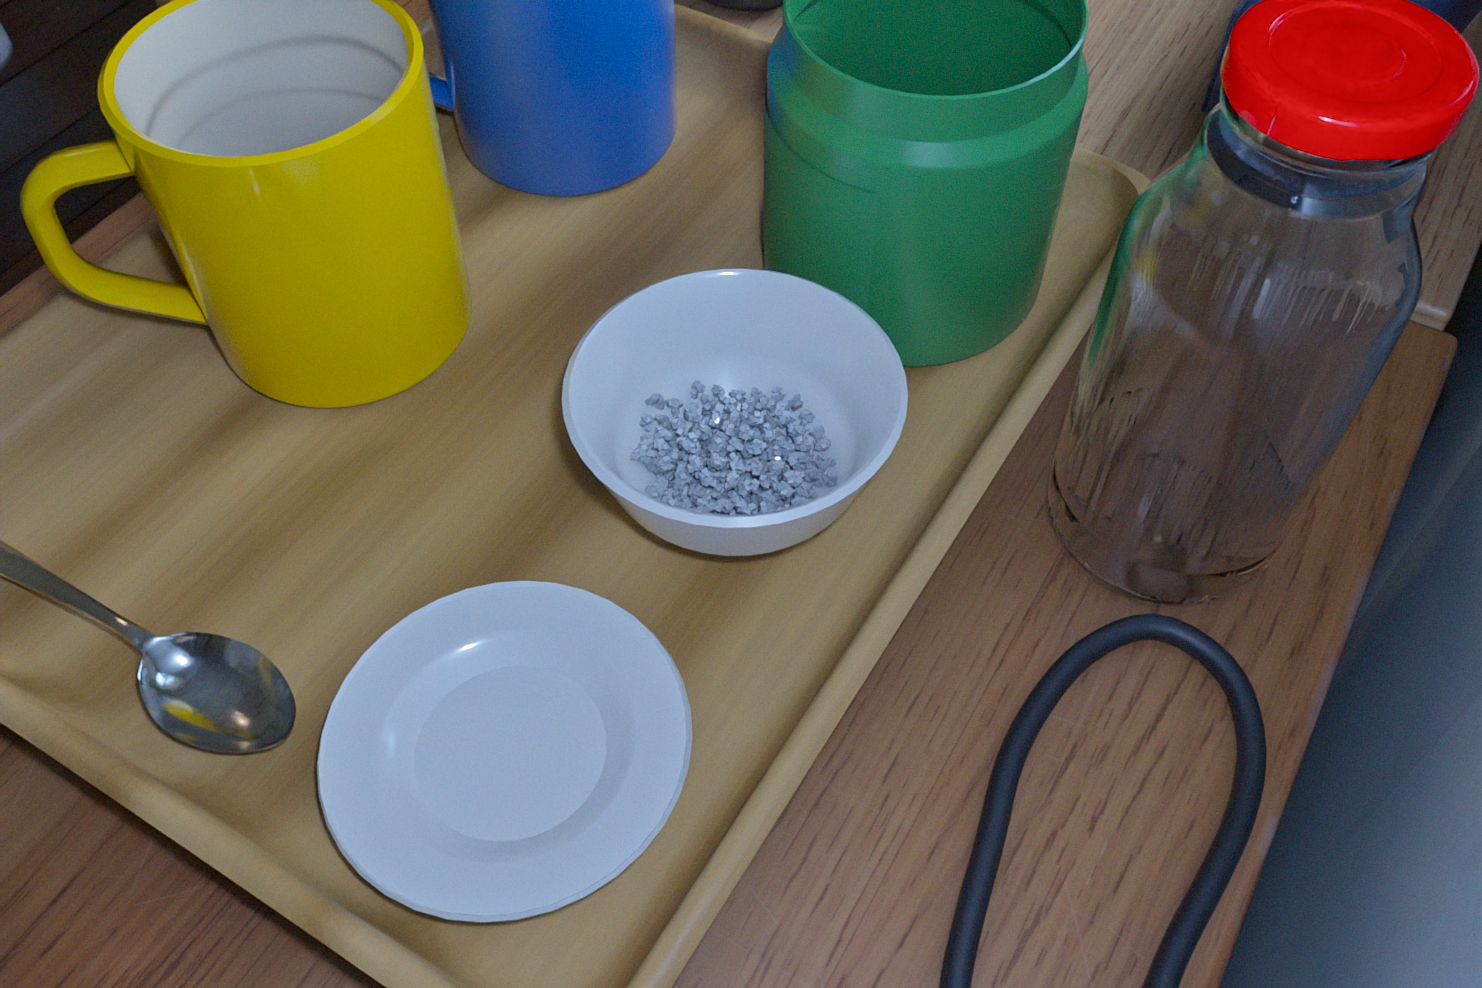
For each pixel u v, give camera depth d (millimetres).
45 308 399
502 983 299
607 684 336
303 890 292
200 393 408
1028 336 420
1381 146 251
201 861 327
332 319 371
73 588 353
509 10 400
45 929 317
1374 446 404
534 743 331
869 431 357
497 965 303
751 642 354
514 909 299
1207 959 311
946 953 308
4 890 323
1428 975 258
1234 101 264
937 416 401
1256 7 270
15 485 387
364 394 397
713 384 388
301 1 377
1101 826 331
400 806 316
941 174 351
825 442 370
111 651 353
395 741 328
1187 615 368
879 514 379
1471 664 338
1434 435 607
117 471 390
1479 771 288
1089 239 445
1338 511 389
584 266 441
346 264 358
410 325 388
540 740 331
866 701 352
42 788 339
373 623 358
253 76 391
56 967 312
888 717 349
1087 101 570
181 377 412
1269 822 332
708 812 325
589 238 450
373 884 302
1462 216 524
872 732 347
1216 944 314
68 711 337
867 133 351
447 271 393
